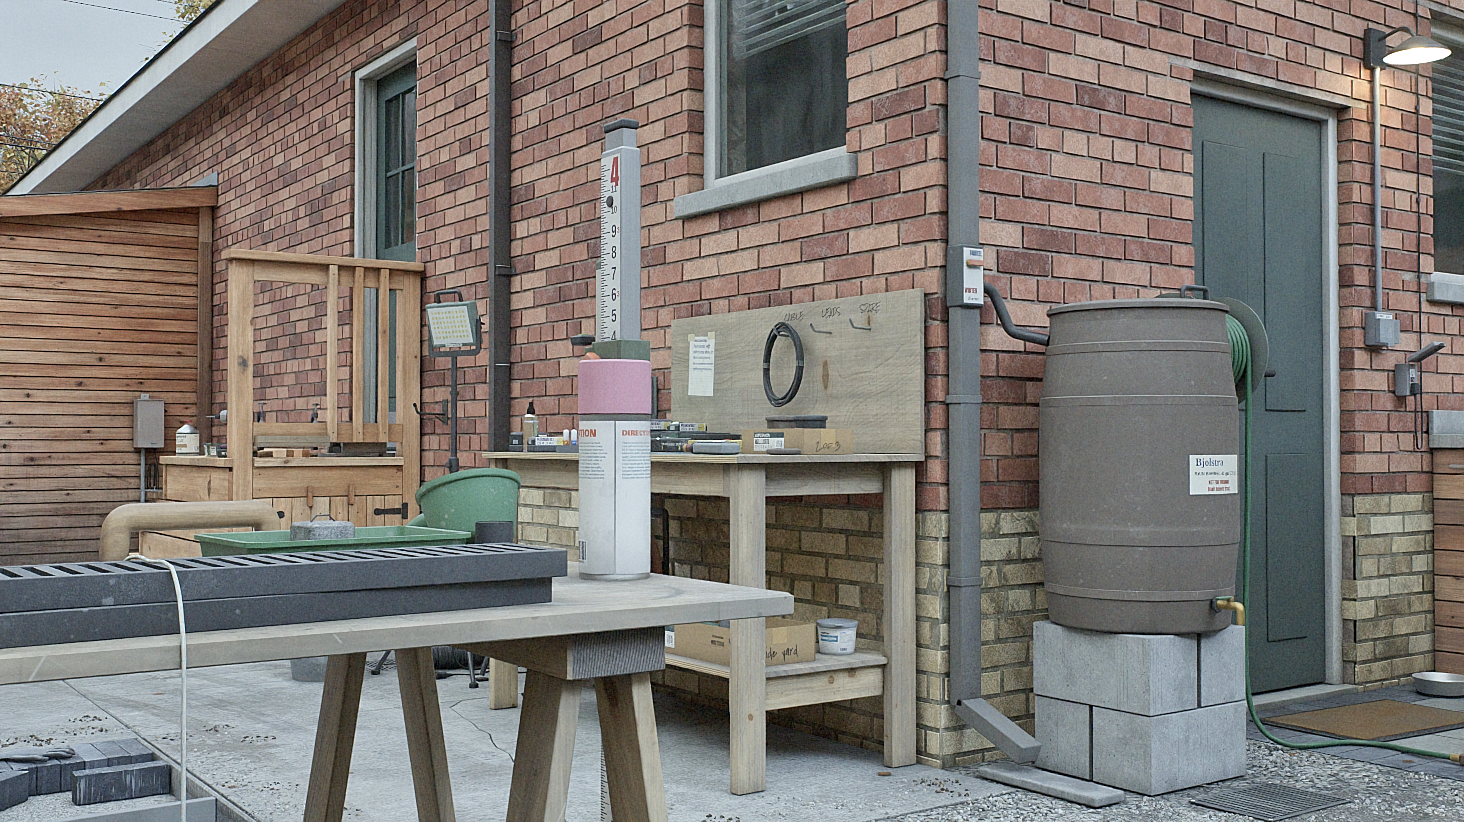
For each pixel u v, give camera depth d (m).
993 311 4.041
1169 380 3.630
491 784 3.708
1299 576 5.013
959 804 3.519
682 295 4.974
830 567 4.288
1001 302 3.957
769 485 3.710
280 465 6.407
